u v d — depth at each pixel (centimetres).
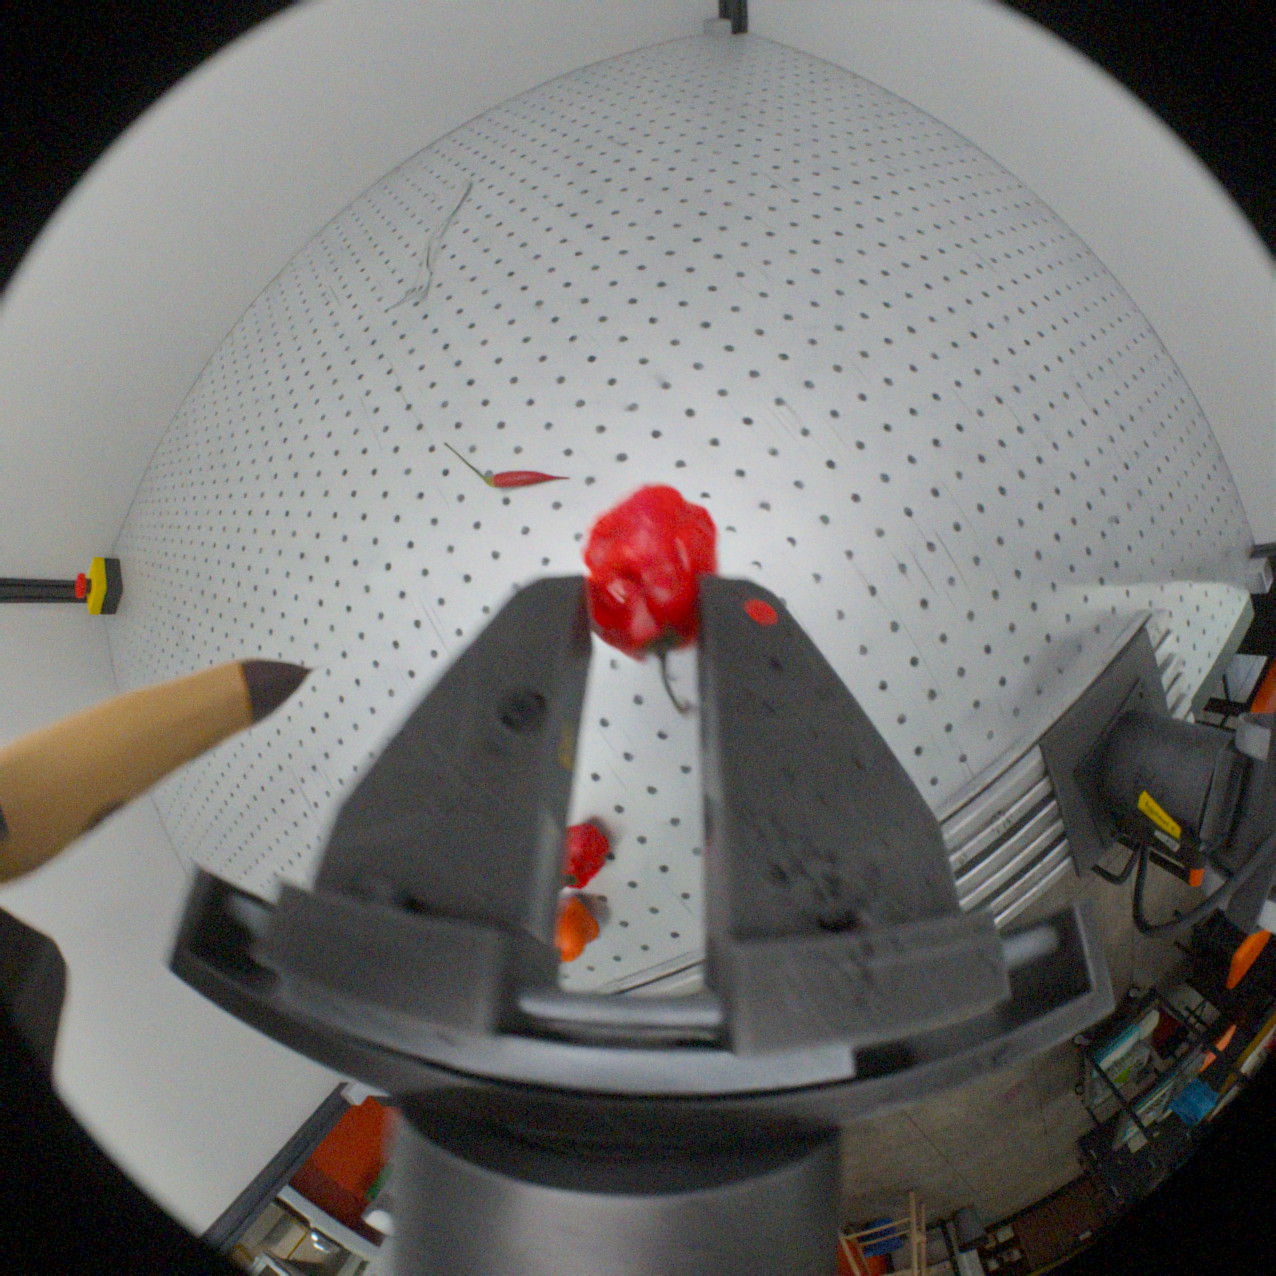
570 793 8.0
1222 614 17.8
